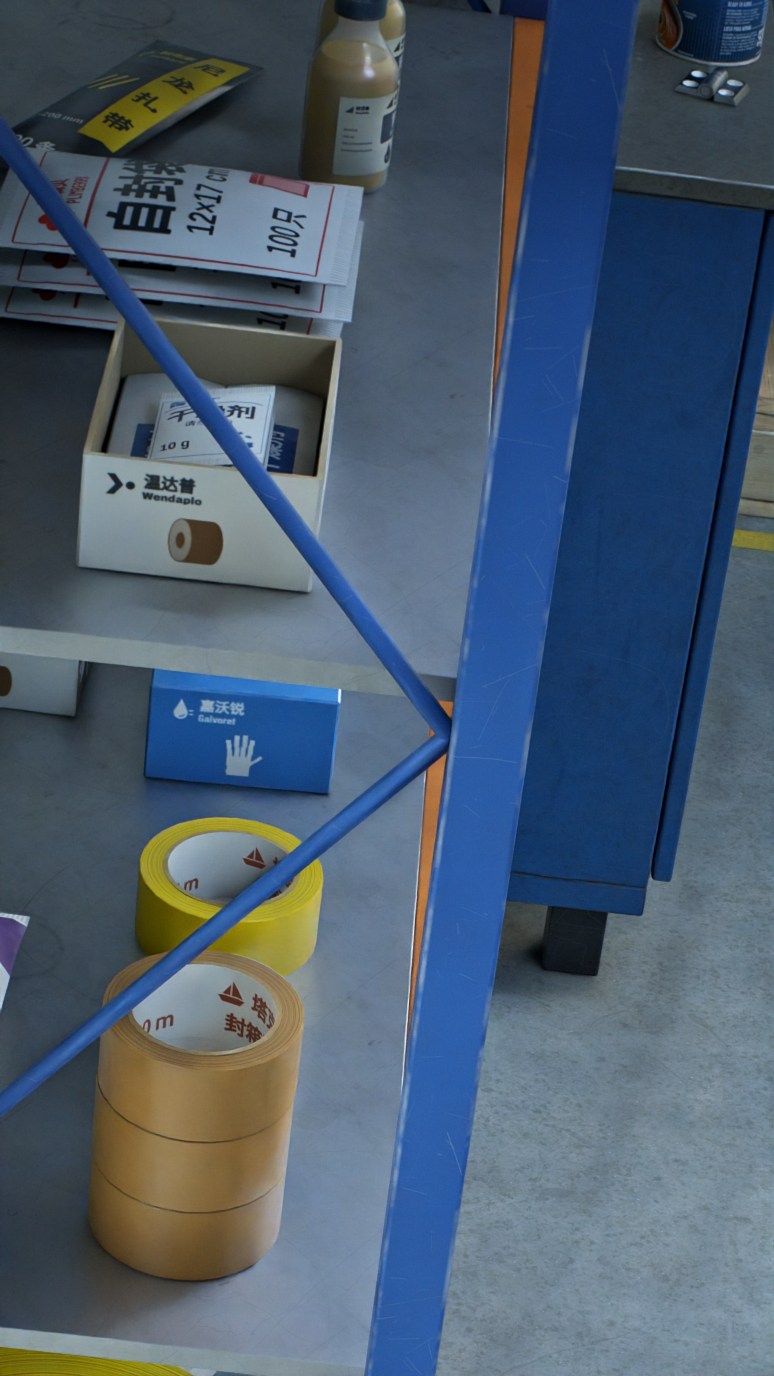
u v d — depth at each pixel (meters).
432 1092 1.709
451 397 1.831
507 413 1.490
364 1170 1.994
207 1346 1.864
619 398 2.776
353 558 1.685
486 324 1.905
